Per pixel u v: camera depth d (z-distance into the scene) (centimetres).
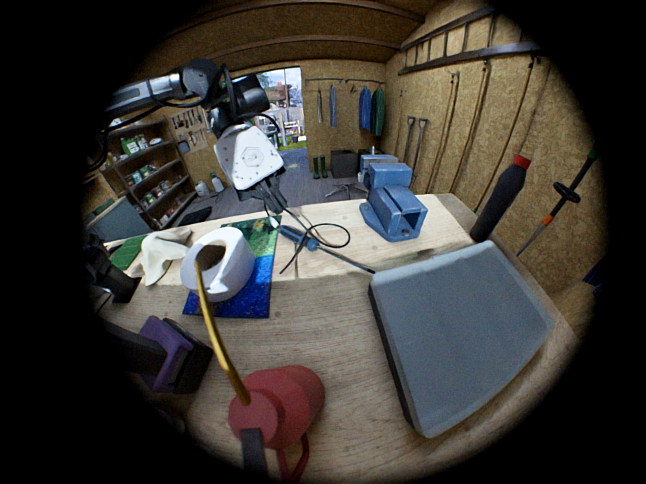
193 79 10.8
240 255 23.0
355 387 13.4
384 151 263.7
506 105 53.5
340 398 12.3
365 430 9.0
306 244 29.6
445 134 118.3
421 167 170.3
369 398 12.2
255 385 7.5
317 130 237.9
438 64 89.5
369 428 9.2
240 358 14.7
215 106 16.1
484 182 90.5
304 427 5.9
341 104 213.5
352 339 18.5
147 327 9.0
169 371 7.0
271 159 23.9
